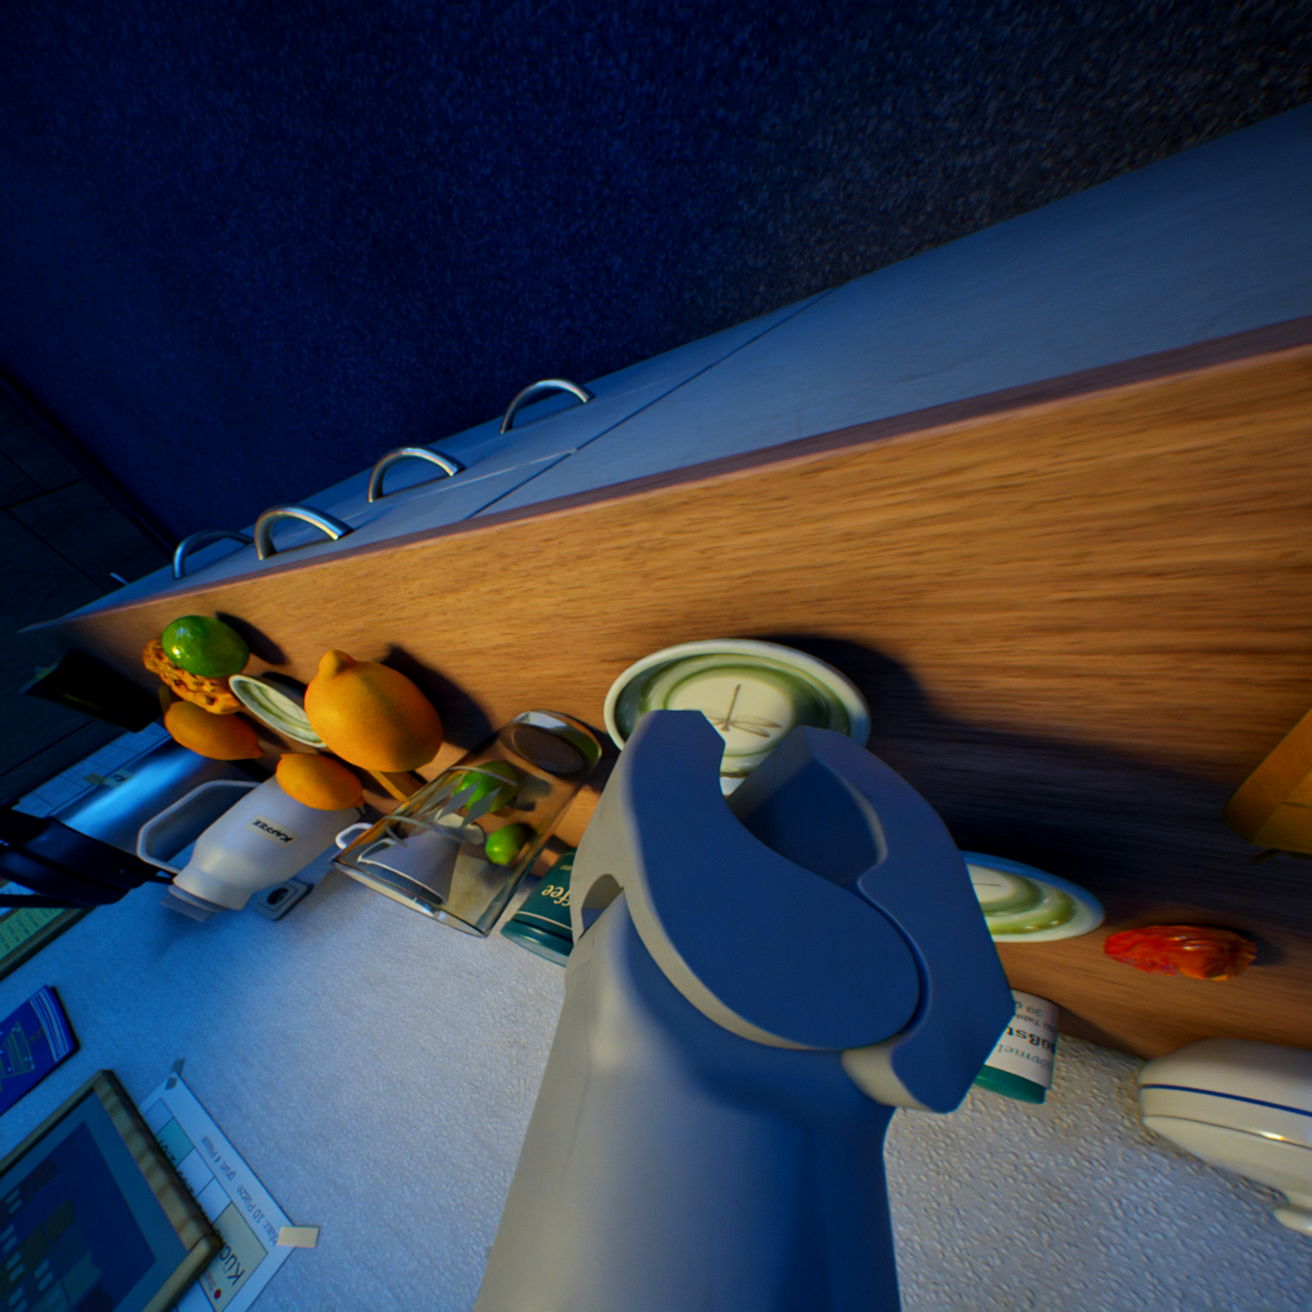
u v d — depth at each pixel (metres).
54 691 0.561
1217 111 0.378
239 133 0.638
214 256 0.784
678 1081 0.078
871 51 0.415
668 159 0.509
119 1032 0.643
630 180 0.532
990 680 0.137
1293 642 0.102
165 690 0.520
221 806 0.710
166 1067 0.576
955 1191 0.306
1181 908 0.182
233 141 0.647
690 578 0.149
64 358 1.115
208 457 1.199
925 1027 0.075
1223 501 0.089
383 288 0.722
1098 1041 0.316
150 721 0.636
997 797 0.173
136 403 1.142
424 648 0.247
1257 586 0.097
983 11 0.382
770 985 0.078
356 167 0.618
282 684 0.376
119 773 0.654
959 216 0.466
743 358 0.317
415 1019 0.516
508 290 0.661
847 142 0.457
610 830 0.112
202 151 0.671
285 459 1.098
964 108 0.419
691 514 0.132
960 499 0.105
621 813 0.104
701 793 0.107
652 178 0.525
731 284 0.568
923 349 0.175
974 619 0.124
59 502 1.343
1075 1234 0.280
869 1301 0.063
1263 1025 0.224
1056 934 0.200
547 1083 0.096
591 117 0.507
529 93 0.510
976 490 0.102
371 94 0.558
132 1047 0.617
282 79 0.578
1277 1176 0.211
